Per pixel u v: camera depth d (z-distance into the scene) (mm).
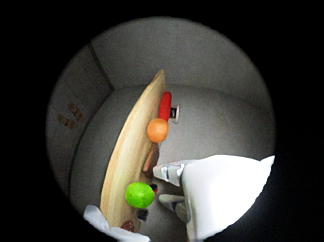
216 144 351
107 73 620
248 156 261
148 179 256
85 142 490
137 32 238
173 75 600
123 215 91
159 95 258
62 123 313
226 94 545
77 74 315
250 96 408
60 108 264
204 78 532
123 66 556
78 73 320
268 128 267
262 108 380
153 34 264
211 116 441
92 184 309
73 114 426
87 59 322
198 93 571
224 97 524
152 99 201
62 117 298
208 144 360
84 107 544
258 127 318
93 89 590
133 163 145
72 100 377
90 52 294
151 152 219
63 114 310
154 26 193
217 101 504
